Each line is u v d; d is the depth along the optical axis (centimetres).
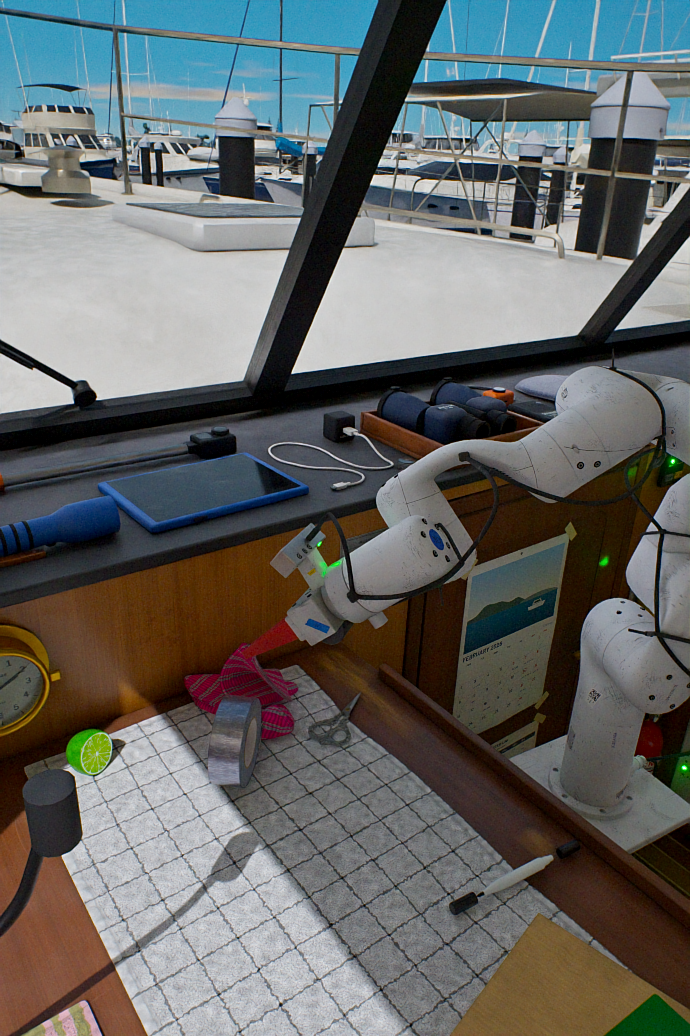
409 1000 68.4
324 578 88.6
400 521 85.6
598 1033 66.0
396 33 99.7
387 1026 66.3
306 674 111.0
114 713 101.8
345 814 87.6
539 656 159.8
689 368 200.5
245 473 118.3
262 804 88.4
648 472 86.0
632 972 71.7
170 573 99.0
